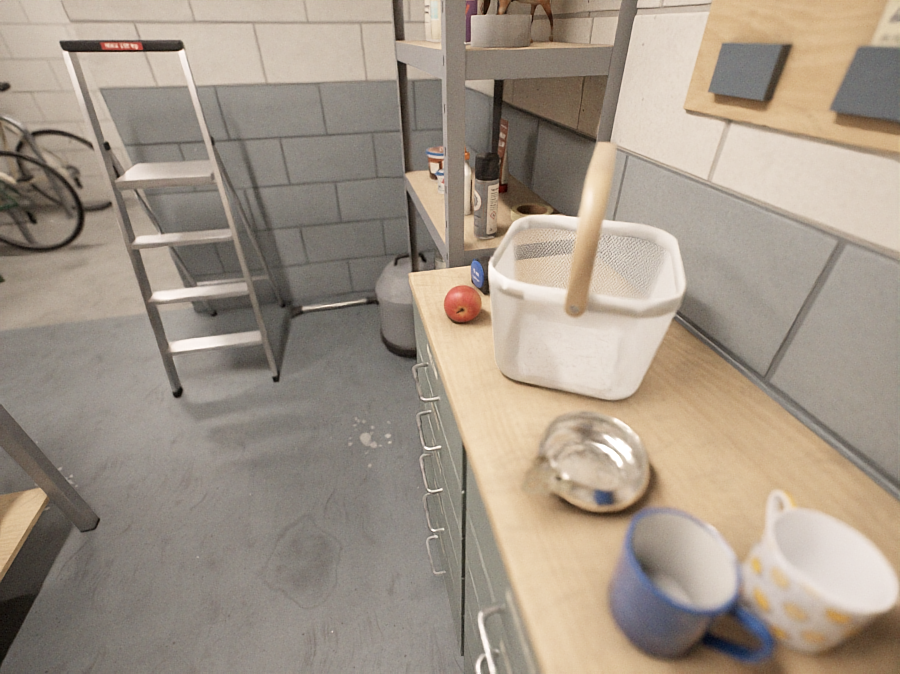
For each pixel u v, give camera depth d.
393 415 1.826
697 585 0.381
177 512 1.471
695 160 0.706
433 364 0.771
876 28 0.450
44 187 3.999
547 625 0.385
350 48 1.980
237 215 2.266
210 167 1.730
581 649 0.370
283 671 1.107
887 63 0.433
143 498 1.517
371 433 1.746
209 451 1.681
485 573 0.577
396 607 1.223
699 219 0.715
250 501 1.501
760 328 0.635
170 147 2.031
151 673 1.109
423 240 2.591
